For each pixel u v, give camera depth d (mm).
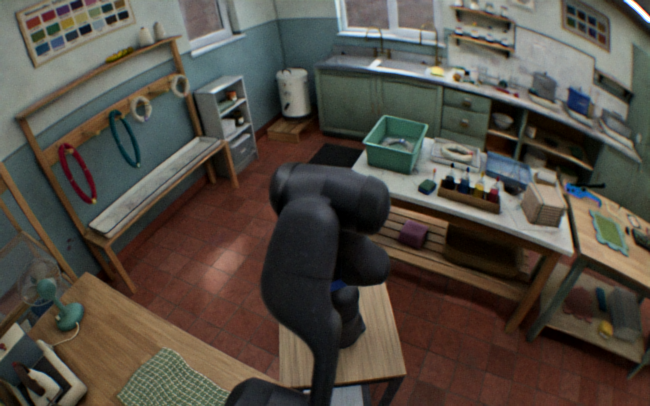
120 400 974
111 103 2227
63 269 1474
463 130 2587
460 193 1374
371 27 2758
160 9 2201
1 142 1645
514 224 1230
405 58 2919
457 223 1465
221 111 2912
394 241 2049
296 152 3556
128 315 1221
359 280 809
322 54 3494
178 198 3143
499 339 1645
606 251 924
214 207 3122
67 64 1813
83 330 1208
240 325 2173
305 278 478
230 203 3116
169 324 1158
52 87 1797
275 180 577
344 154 3359
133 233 2828
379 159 1655
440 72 2521
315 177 544
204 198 3260
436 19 2452
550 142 2142
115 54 1954
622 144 1372
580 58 1486
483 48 2278
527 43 1880
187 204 3246
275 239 503
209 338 2146
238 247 2684
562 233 1110
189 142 2915
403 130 1805
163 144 2789
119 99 2270
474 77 2333
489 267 1652
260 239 2701
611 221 1000
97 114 2162
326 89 3215
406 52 2862
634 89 1014
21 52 1507
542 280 1270
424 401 1550
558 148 2080
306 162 3376
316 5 3043
